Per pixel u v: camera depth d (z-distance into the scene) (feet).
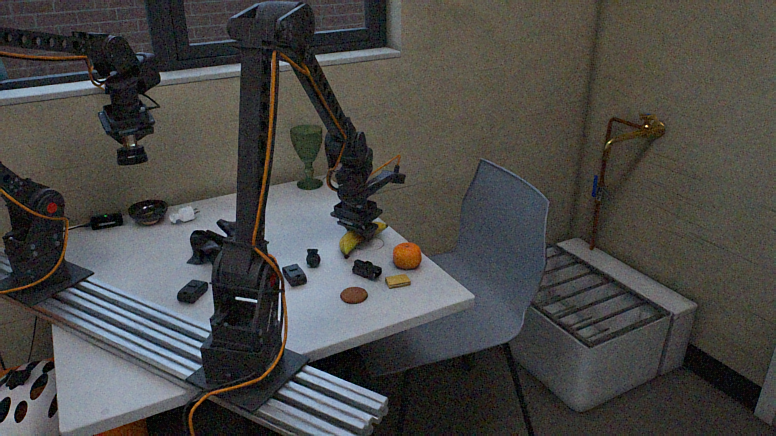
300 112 5.670
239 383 3.010
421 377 6.850
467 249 5.990
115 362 3.389
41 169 4.790
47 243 3.829
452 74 6.325
